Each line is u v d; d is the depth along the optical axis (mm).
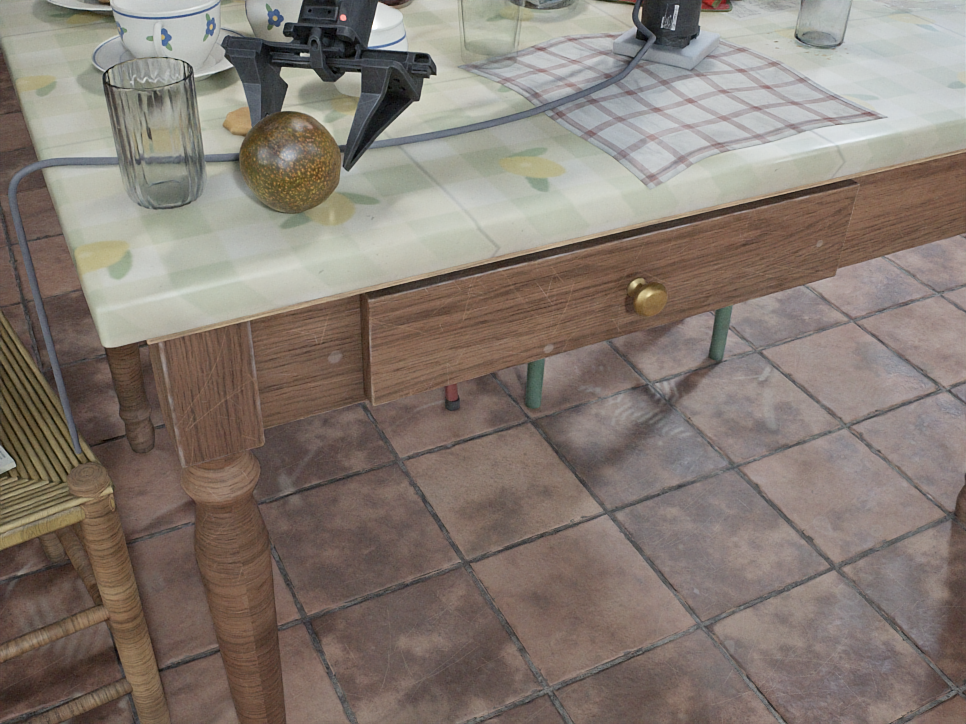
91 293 698
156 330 711
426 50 1086
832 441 1790
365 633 1430
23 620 1424
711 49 1102
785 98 1011
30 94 967
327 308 824
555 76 1035
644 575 1530
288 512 1612
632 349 1991
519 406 1846
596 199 831
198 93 977
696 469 1722
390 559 1540
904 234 1122
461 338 878
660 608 1481
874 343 2032
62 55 1050
